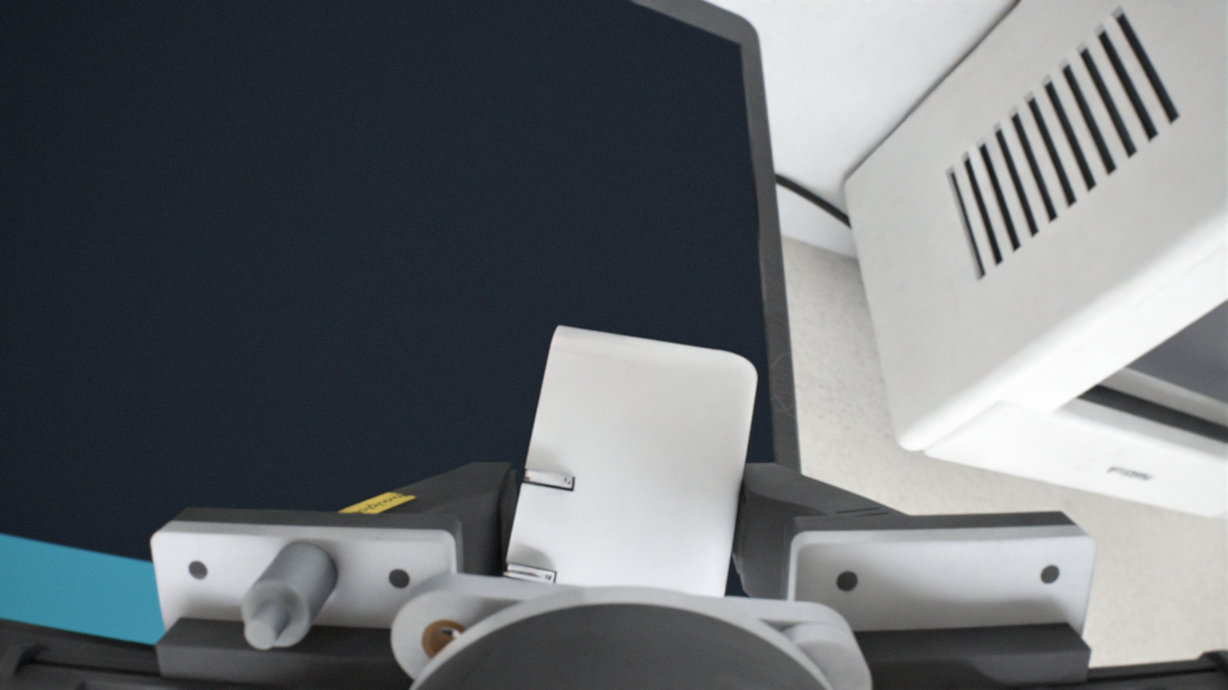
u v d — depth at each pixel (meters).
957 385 0.495
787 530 0.131
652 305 0.319
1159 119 0.402
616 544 0.175
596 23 0.367
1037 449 0.537
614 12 0.375
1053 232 0.452
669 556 0.173
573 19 0.362
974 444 0.528
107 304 0.237
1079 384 0.477
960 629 0.124
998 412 0.497
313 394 0.253
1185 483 0.594
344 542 0.124
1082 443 0.533
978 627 0.124
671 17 0.390
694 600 0.099
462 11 0.338
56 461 0.215
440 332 0.279
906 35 0.539
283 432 0.245
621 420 0.182
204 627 0.124
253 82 0.286
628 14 0.378
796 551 0.123
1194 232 0.375
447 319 0.281
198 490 0.228
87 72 0.261
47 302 0.229
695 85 0.377
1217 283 0.401
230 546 0.124
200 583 0.126
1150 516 0.744
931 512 0.625
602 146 0.340
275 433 0.244
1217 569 0.756
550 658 0.086
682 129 0.362
